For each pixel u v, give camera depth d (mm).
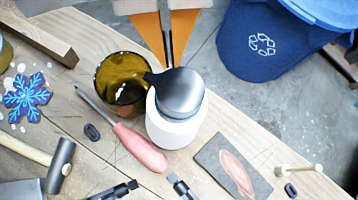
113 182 310
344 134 1452
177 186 312
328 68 1491
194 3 93
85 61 317
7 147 274
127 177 316
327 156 1392
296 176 377
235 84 1292
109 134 315
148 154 299
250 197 340
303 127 1369
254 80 1267
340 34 728
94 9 1148
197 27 1283
